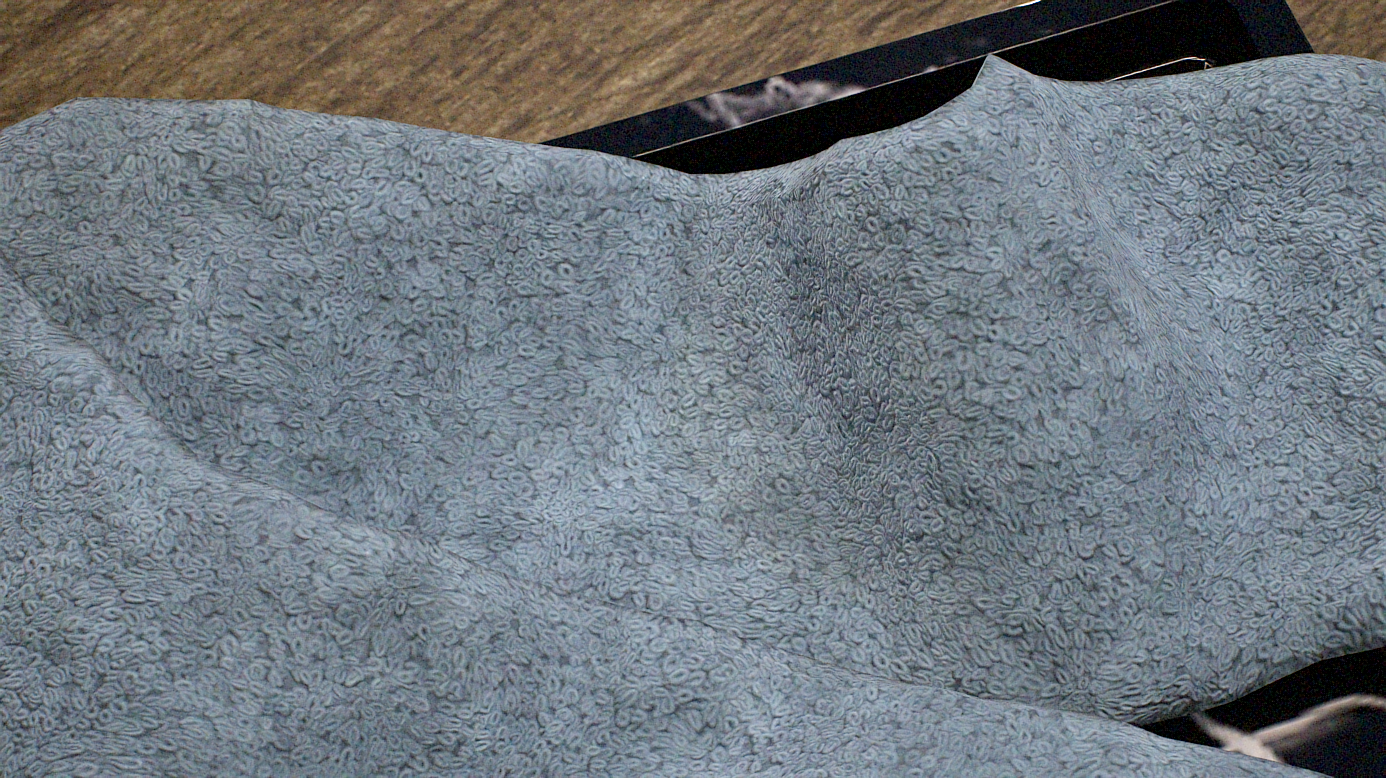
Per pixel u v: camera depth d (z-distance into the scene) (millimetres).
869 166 515
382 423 538
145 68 598
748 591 528
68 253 535
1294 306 538
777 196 535
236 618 497
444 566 505
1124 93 560
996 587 514
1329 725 527
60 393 516
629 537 531
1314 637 519
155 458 505
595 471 537
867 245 516
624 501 534
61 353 519
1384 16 600
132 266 534
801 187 526
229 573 498
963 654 518
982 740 503
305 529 499
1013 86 521
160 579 498
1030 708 510
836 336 527
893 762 501
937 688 512
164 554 499
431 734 502
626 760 512
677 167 559
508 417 539
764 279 541
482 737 505
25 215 537
